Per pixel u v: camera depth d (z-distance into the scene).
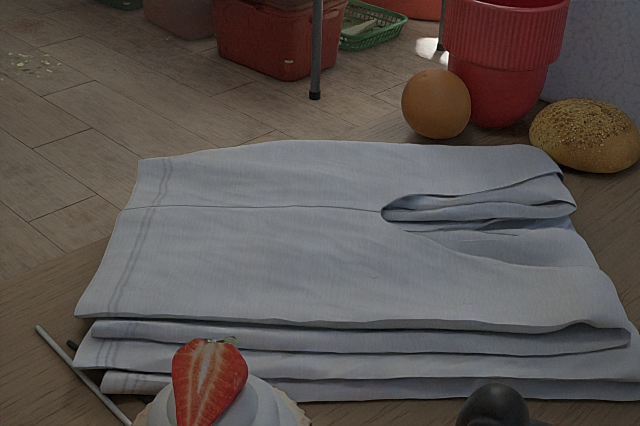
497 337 0.398
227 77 2.562
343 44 2.815
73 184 1.990
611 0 0.600
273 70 2.547
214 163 0.510
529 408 0.383
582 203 0.540
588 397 0.386
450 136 0.598
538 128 0.582
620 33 0.604
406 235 0.452
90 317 0.427
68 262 0.467
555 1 0.607
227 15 2.578
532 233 0.451
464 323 0.397
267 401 0.300
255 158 0.532
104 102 2.382
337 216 0.466
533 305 0.409
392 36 2.887
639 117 0.618
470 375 0.379
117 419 0.369
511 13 0.558
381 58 2.736
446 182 0.520
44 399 0.377
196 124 2.282
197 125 2.277
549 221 0.506
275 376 0.381
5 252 1.746
